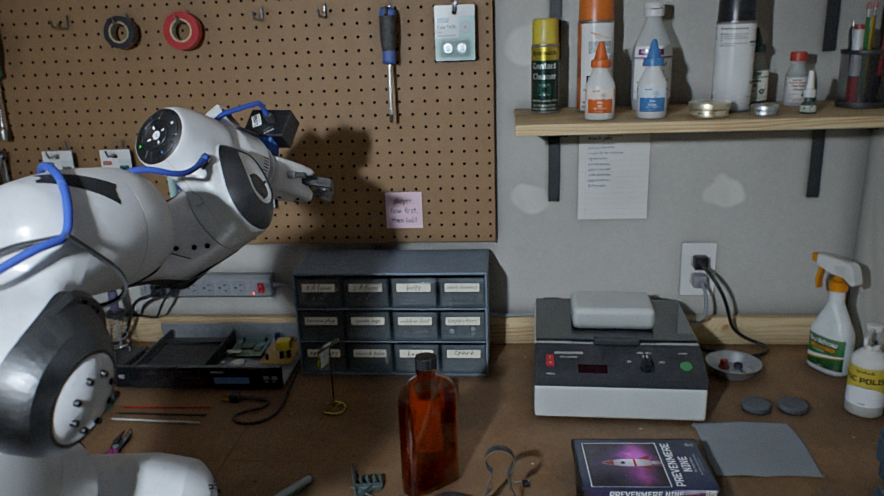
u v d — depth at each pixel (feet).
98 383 1.762
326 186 3.603
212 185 2.834
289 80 4.978
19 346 1.657
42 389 1.641
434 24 4.782
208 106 5.084
